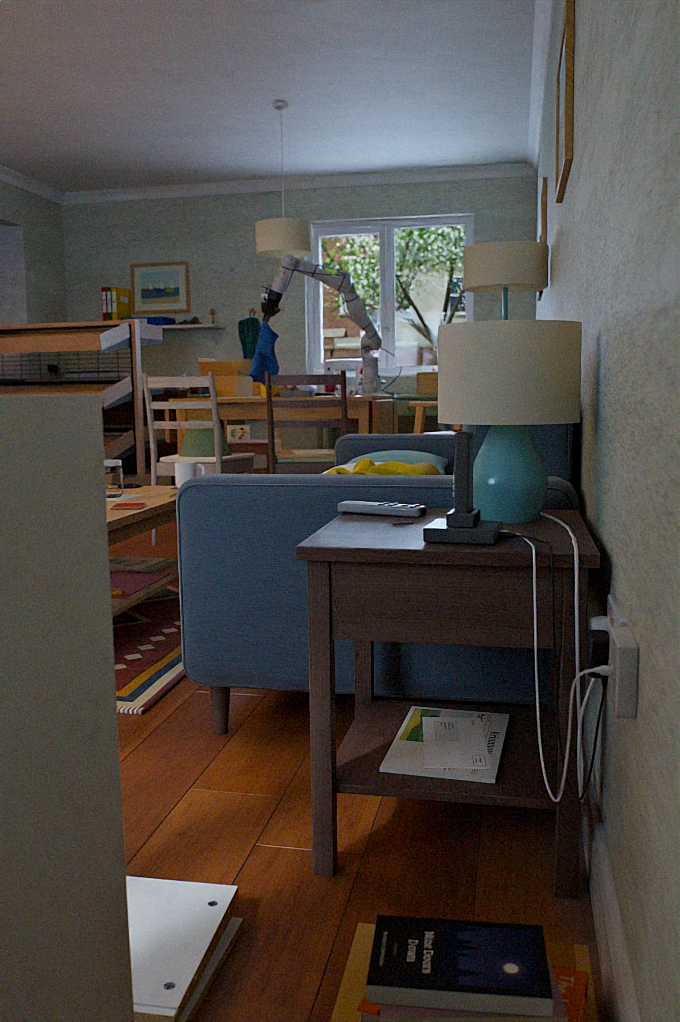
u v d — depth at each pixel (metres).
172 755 1.874
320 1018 1.075
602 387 1.433
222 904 1.247
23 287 6.530
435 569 1.300
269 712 2.122
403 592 1.314
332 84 4.553
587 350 1.742
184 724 2.049
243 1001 1.108
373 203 6.533
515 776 1.405
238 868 1.424
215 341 6.878
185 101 4.786
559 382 1.429
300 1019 1.074
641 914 0.916
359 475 1.879
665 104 0.837
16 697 0.722
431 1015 0.900
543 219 4.184
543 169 4.819
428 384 6.226
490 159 6.097
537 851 1.463
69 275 7.090
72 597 0.814
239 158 5.993
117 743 0.910
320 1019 1.073
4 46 3.962
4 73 4.301
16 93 4.596
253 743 1.935
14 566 0.717
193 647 1.913
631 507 1.060
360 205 6.554
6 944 0.709
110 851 0.896
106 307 6.786
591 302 1.659
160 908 1.238
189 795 1.685
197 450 4.460
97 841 0.867
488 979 0.922
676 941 0.723
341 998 1.007
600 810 1.355
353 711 2.121
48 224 6.827
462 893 1.344
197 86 4.551
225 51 4.082
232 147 5.717
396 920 1.030
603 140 1.447
